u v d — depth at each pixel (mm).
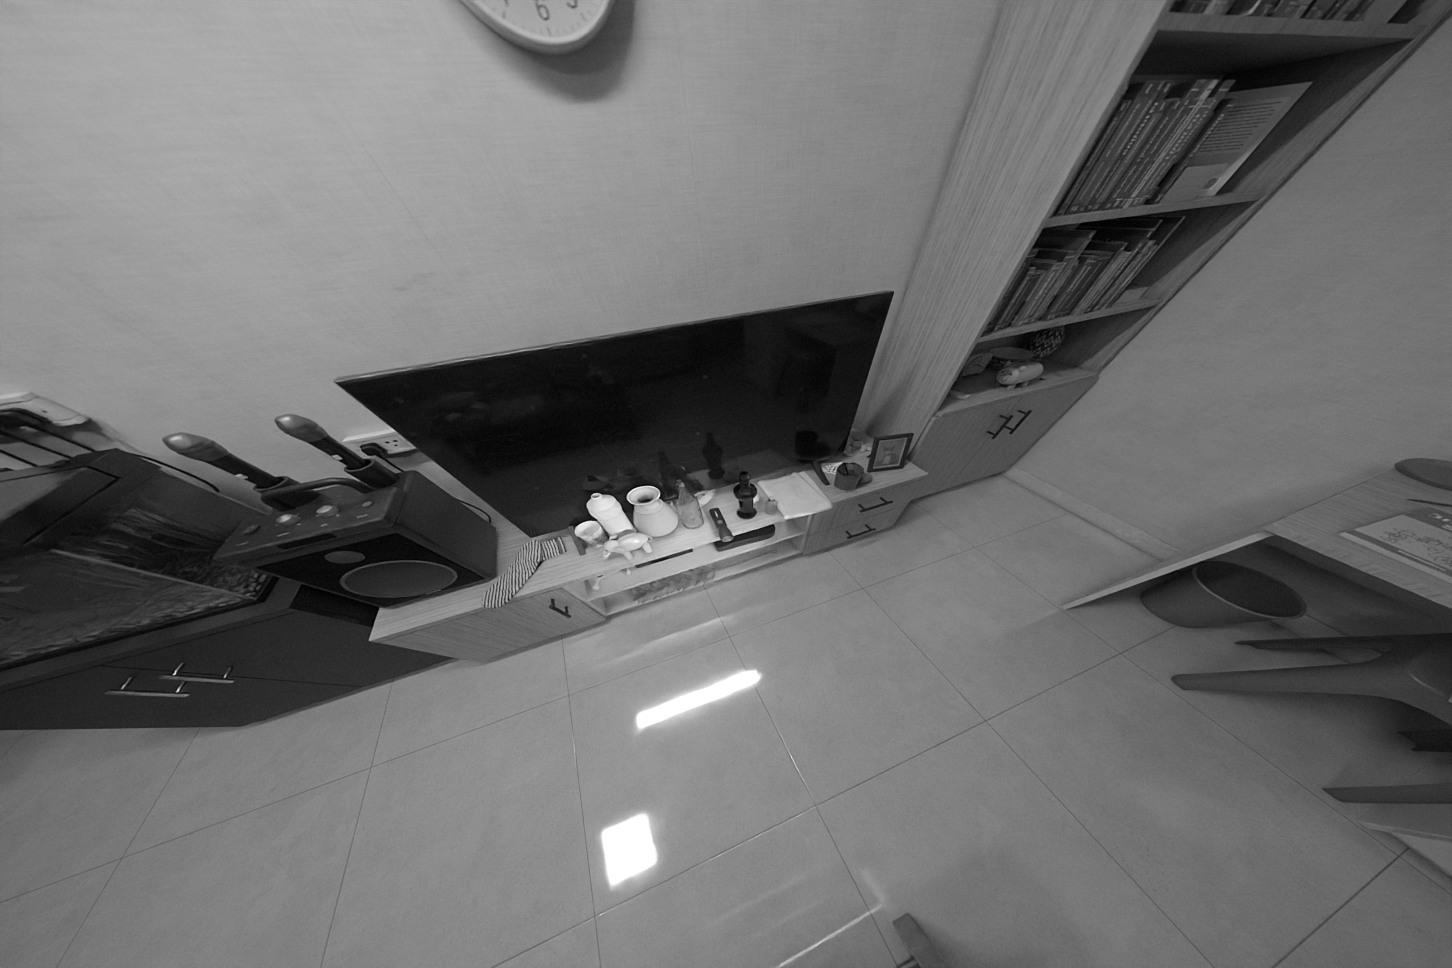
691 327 698
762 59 600
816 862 861
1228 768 947
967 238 857
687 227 756
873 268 982
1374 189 797
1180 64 735
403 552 795
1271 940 737
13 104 424
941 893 812
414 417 655
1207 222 977
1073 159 646
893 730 1058
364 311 686
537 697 1190
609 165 640
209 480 836
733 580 1501
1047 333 1324
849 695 1137
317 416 805
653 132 625
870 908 802
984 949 750
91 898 889
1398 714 1014
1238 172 904
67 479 600
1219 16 541
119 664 739
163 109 458
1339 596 1087
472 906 840
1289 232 907
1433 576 641
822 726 1077
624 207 694
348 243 607
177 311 603
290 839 952
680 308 889
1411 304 815
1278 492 1105
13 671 697
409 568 844
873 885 828
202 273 579
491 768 1046
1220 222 959
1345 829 850
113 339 604
